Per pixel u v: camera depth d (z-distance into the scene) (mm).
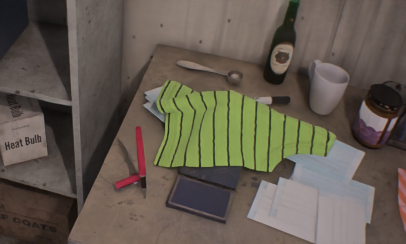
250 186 871
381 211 818
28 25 1287
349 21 1014
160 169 903
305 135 833
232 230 796
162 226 803
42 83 1086
